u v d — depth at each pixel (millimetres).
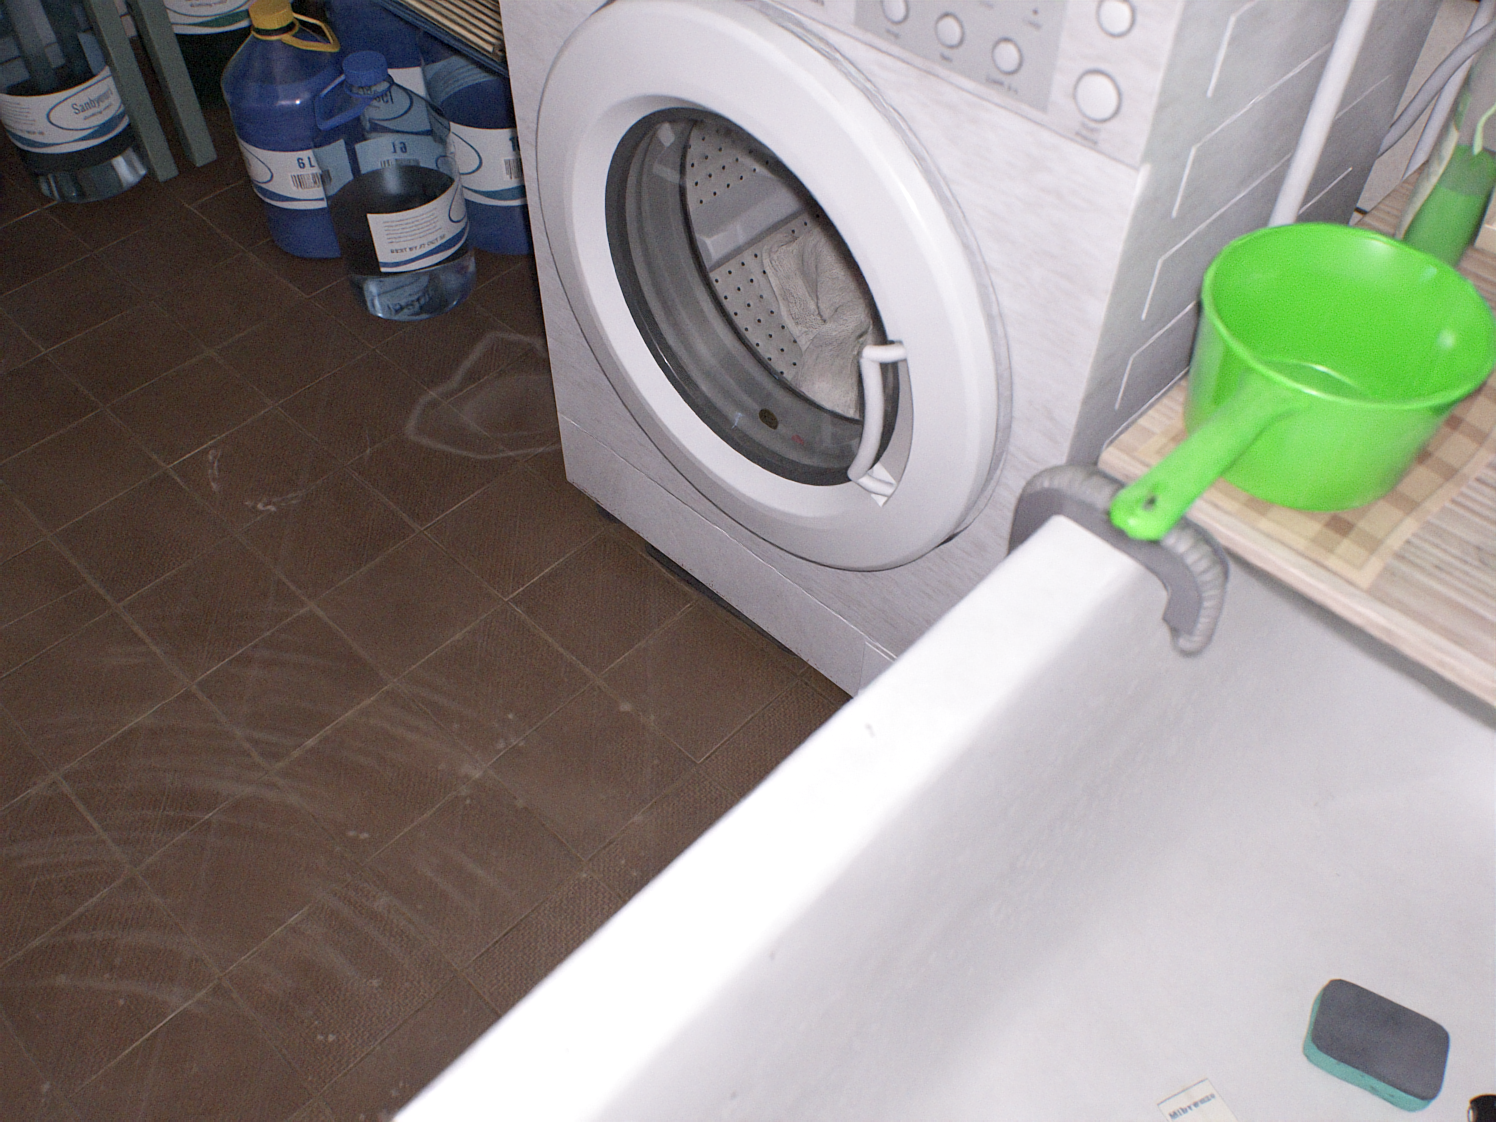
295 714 1391
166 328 1793
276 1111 1131
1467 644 727
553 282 1308
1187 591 777
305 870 1275
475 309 1820
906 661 747
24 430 1665
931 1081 941
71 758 1356
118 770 1347
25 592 1496
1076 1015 1007
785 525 1180
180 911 1248
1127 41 708
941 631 761
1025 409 933
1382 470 755
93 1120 1125
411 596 1494
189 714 1391
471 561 1527
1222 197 878
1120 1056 997
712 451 1219
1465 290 766
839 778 697
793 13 877
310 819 1311
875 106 865
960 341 893
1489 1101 966
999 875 890
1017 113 786
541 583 1506
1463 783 1085
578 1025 612
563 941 1229
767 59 874
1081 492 803
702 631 1462
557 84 1063
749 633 1461
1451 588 753
